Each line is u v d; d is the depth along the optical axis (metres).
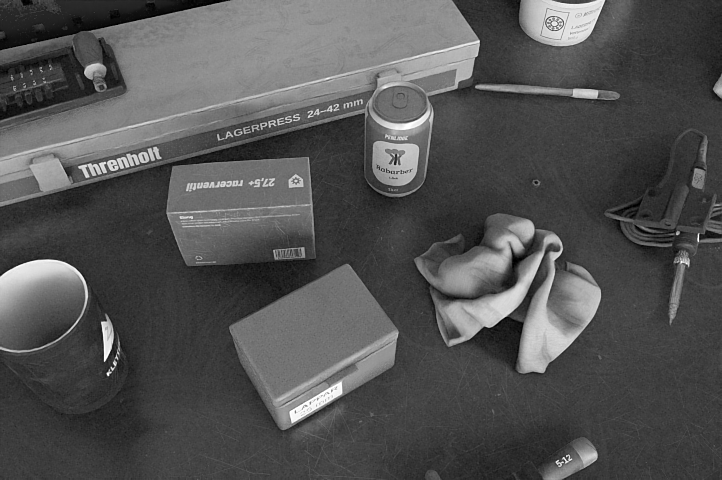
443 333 0.656
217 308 0.673
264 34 0.797
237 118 0.757
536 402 0.619
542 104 0.829
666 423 0.608
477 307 0.622
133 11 0.848
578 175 0.767
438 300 0.656
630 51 0.882
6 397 0.622
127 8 0.842
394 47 0.784
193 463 0.588
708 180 0.763
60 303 0.605
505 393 0.624
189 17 0.814
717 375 0.633
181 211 0.628
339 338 0.581
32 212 0.738
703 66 0.866
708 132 0.803
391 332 0.585
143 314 0.669
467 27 0.804
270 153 0.785
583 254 0.708
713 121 0.813
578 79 0.853
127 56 0.776
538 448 0.596
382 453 0.593
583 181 0.762
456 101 0.832
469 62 0.812
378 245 0.714
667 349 0.648
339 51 0.780
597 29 0.906
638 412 0.614
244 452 0.594
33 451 0.594
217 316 0.668
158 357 0.644
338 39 0.792
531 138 0.798
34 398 0.621
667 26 0.910
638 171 0.770
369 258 0.705
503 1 0.939
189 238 0.659
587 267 0.699
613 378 0.632
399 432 0.604
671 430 0.604
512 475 0.569
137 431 0.604
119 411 0.614
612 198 0.749
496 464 0.588
